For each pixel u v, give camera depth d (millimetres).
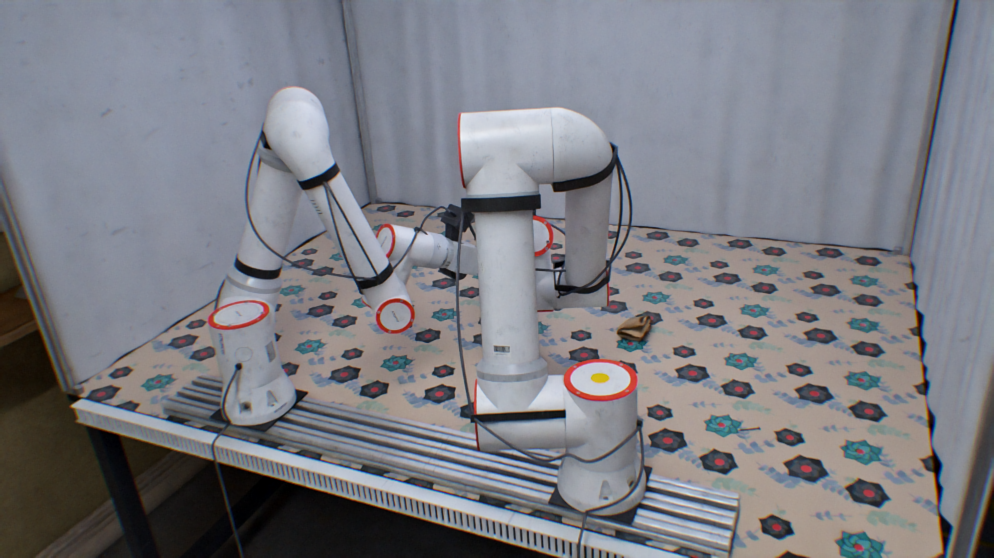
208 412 1565
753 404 1522
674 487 1275
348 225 1416
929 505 1242
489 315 1175
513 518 1280
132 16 1775
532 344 1185
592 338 1798
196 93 1990
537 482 1332
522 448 1202
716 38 2094
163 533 2492
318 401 1576
